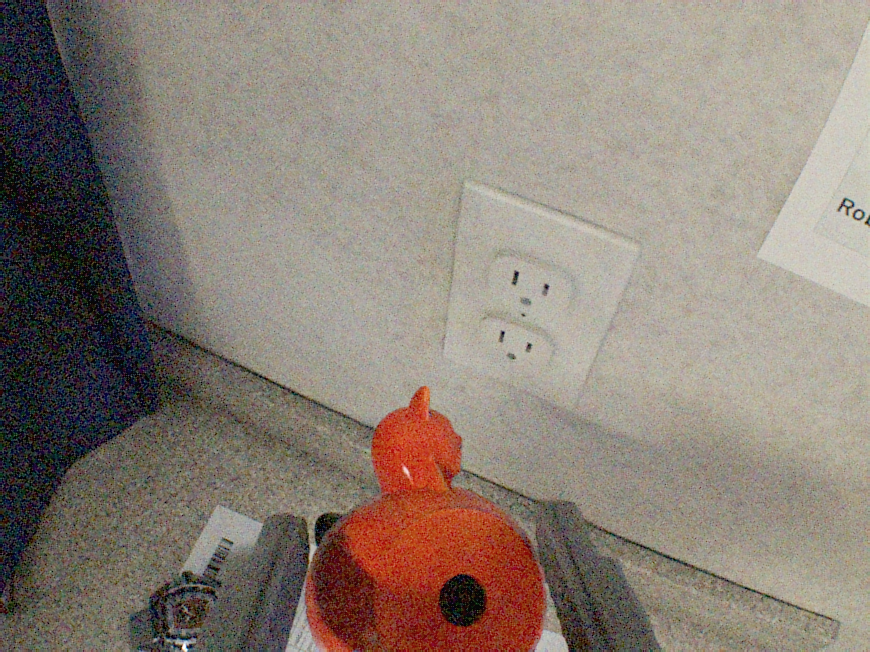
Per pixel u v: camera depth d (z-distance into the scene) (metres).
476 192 0.253
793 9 0.157
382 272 0.323
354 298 0.349
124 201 0.380
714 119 0.194
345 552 0.183
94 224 0.310
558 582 0.160
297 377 0.444
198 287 0.415
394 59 0.230
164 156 0.331
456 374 0.359
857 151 0.176
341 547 0.185
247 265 0.371
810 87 0.171
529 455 0.388
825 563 0.338
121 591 0.415
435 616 0.174
